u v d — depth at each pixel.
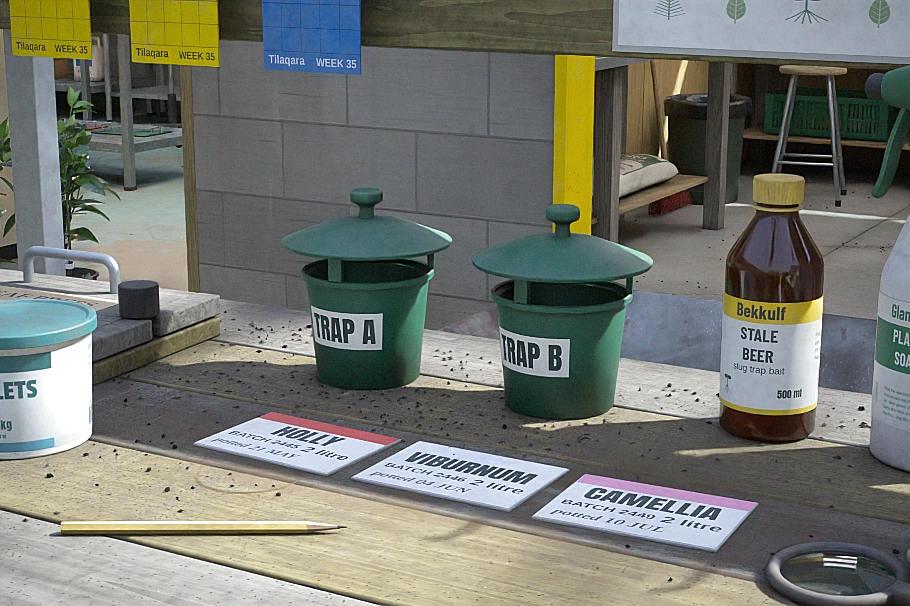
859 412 1.200
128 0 1.474
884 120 7.420
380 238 1.223
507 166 4.166
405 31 1.330
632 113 6.977
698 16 1.196
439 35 1.315
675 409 1.207
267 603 0.861
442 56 4.196
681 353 2.583
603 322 1.163
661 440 1.133
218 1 1.422
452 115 4.218
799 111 7.626
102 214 3.039
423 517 0.986
